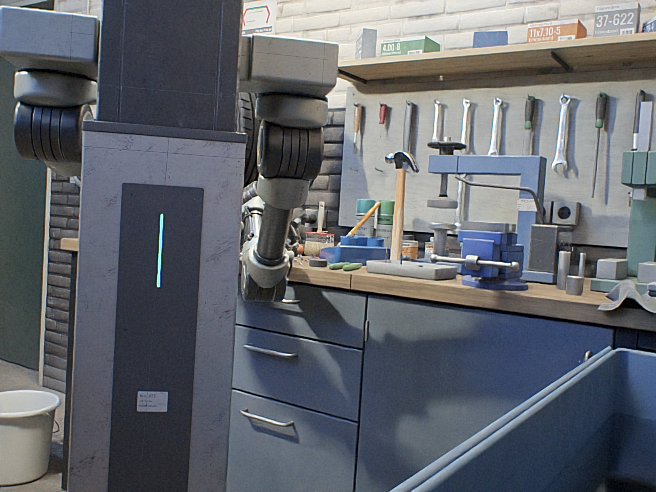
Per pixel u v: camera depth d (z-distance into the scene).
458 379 1.481
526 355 1.394
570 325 1.343
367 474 1.616
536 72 2.065
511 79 2.091
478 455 0.589
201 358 1.039
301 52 1.135
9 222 4.021
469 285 1.480
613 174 1.923
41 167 3.830
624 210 1.906
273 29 2.651
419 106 2.273
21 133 1.163
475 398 1.458
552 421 0.797
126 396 1.020
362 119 2.402
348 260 1.858
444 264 1.800
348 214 2.438
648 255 1.669
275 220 1.372
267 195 1.313
